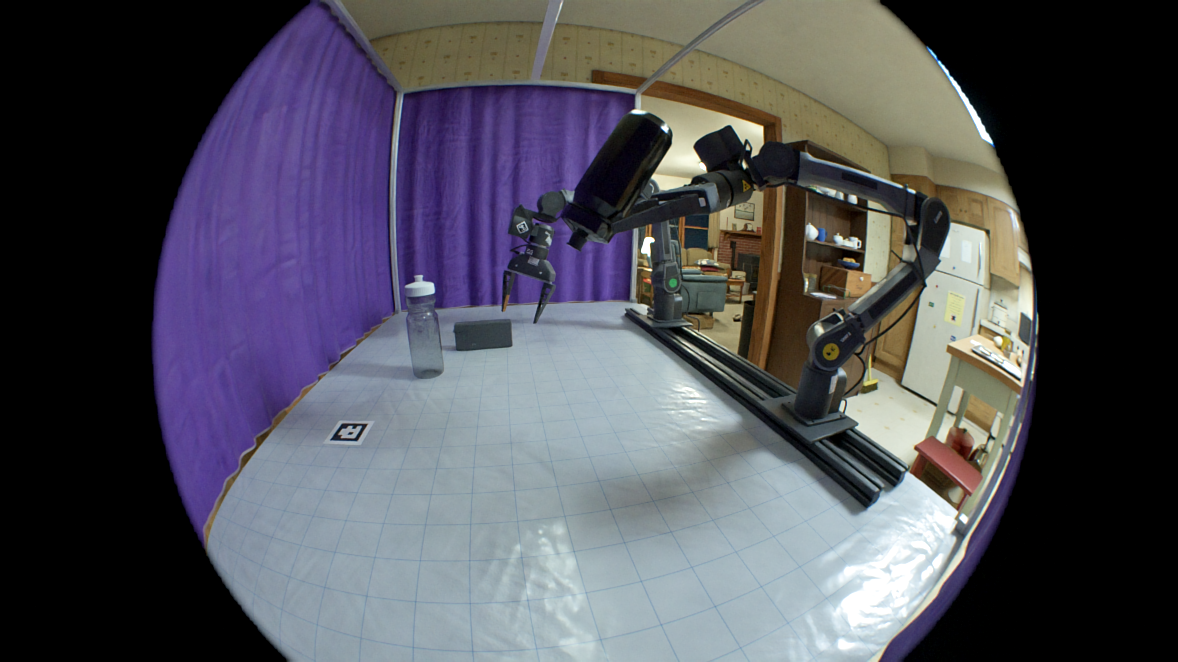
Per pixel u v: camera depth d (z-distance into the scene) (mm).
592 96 1217
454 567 274
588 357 852
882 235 2486
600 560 300
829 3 649
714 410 602
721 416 580
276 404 470
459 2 1014
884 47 746
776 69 1622
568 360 829
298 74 335
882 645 118
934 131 1319
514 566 286
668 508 373
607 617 235
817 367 461
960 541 176
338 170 696
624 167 367
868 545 260
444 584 251
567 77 1522
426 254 1269
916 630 77
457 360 807
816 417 475
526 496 389
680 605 244
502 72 1427
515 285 1404
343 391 605
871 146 2161
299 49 278
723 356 815
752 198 7448
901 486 336
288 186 470
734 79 1723
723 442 503
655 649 200
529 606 242
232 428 315
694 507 372
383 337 965
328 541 258
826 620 188
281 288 505
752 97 1791
